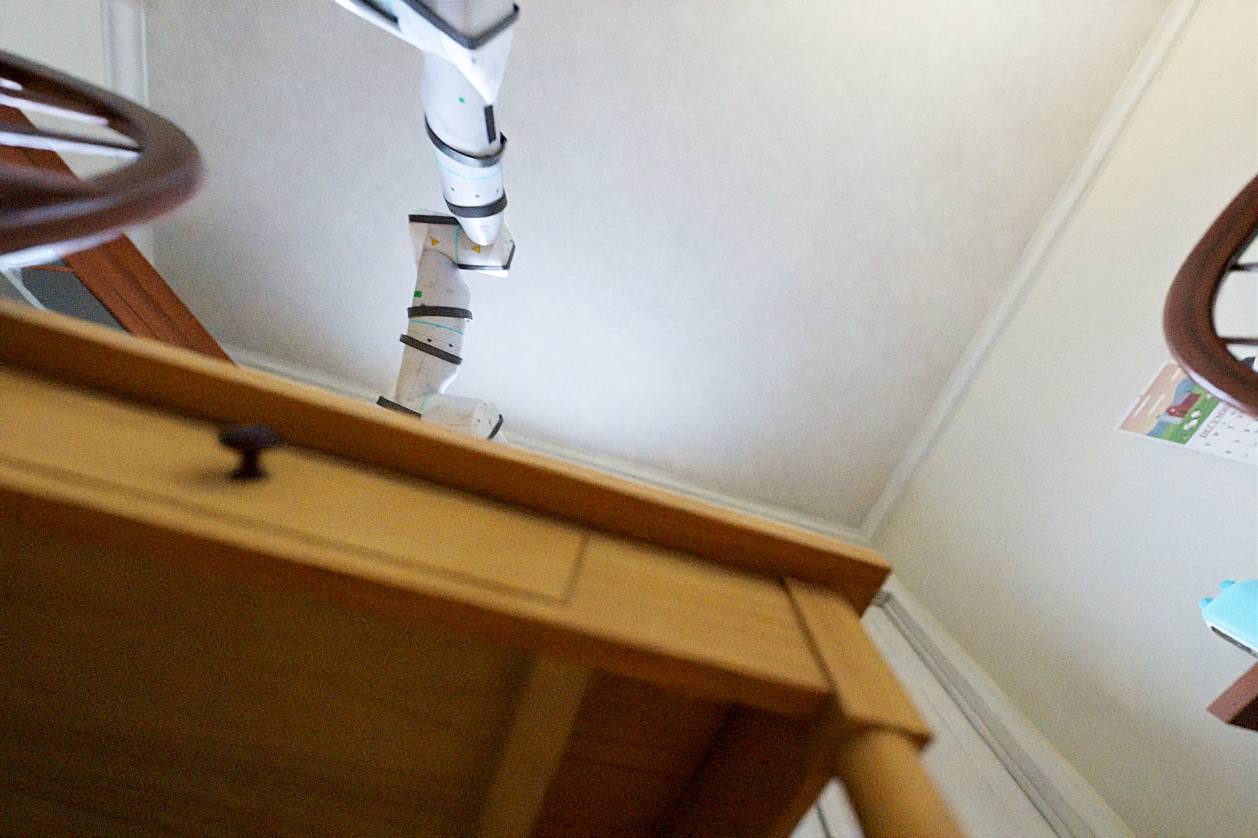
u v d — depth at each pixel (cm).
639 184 190.9
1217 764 100.2
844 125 183.1
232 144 186.8
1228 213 43.7
